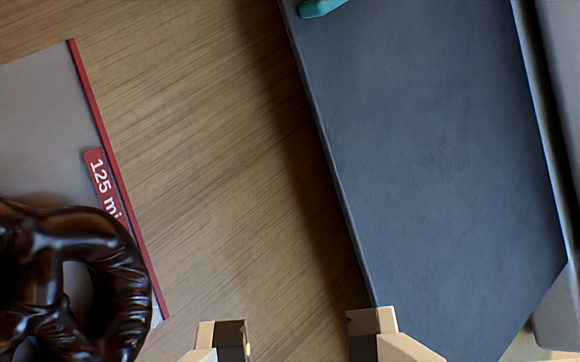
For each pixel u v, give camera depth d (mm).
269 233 414
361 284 467
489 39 481
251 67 406
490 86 481
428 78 434
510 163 497
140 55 357
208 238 384
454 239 449
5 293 297
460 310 453
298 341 428
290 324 424
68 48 329
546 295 578
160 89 365
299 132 431
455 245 450
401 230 414
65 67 330
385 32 407
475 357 463
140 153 357
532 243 515
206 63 385
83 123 336
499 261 485
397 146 412
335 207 452
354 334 273
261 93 411
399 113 414
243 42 403
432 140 435
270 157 415
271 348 413
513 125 500
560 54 502
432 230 434
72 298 331
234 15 399
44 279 297
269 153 415
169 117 368
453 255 448
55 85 327
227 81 395
